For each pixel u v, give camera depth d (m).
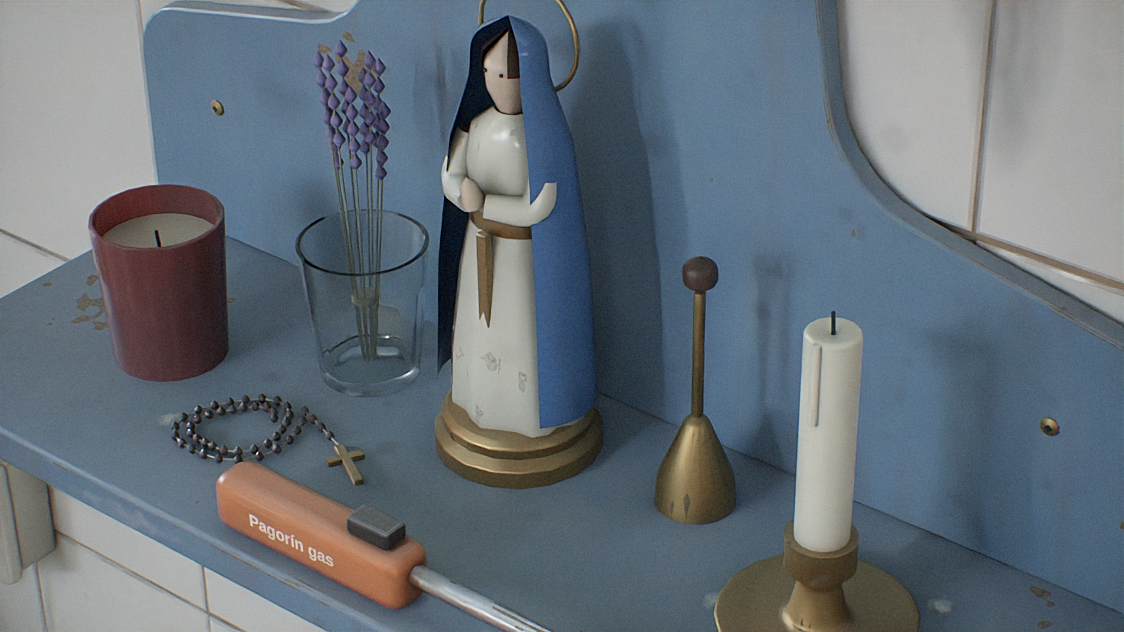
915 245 0.904
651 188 0.977
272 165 1.126
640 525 0.970
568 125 0.992
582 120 0.985
